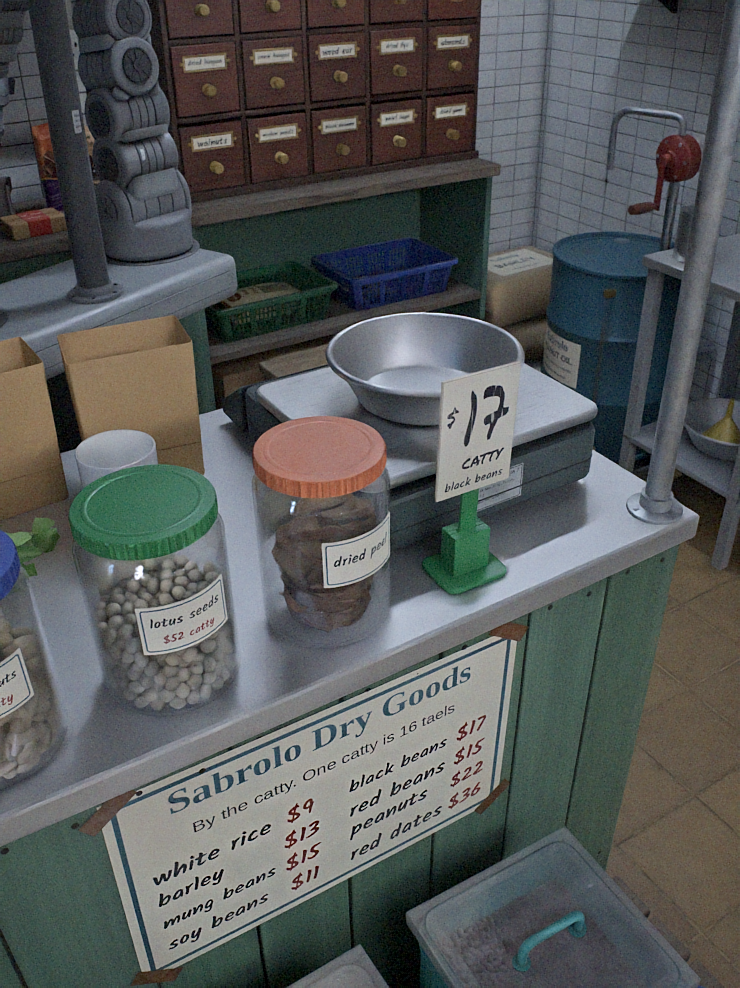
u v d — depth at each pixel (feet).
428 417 2.953
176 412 3.163
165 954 2.691
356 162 7.447
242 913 2.802
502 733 3.120
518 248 9.687
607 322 7.724
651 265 6.873
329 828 2.834
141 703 2.317
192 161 6.713
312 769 2.645
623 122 8.467
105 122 4.849
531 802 3.488
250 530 3.045
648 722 5.900
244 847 2.648
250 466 3.400
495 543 2.967
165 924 2.622
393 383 3.259
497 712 3.039
